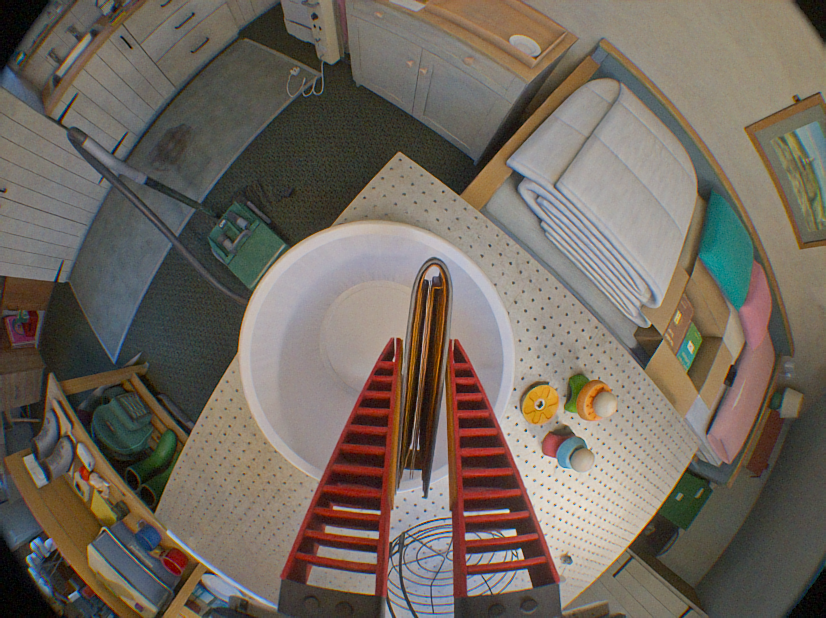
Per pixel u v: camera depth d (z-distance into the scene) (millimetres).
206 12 952
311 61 1447
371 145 1474
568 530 598
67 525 364
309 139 1442
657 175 716
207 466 519
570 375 601
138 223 1319
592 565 607
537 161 733
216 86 1378
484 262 587
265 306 307
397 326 564
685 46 520
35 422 1065
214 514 513
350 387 555
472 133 1273
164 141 1337
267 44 1417
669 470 636
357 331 557
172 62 1068
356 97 1471
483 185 779
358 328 557
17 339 829
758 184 673
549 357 596
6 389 598
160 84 1121
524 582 585
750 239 787
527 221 918
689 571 1200
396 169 574
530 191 823
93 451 594
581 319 606
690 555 1332
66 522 370
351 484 102
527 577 586
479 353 387
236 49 1390
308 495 542
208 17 1001
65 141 667
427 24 793
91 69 543
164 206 1343
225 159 1389
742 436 905
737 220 775
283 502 535
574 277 932
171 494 501
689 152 863
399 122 1491
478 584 572
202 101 1368
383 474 95
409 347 133
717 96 577
